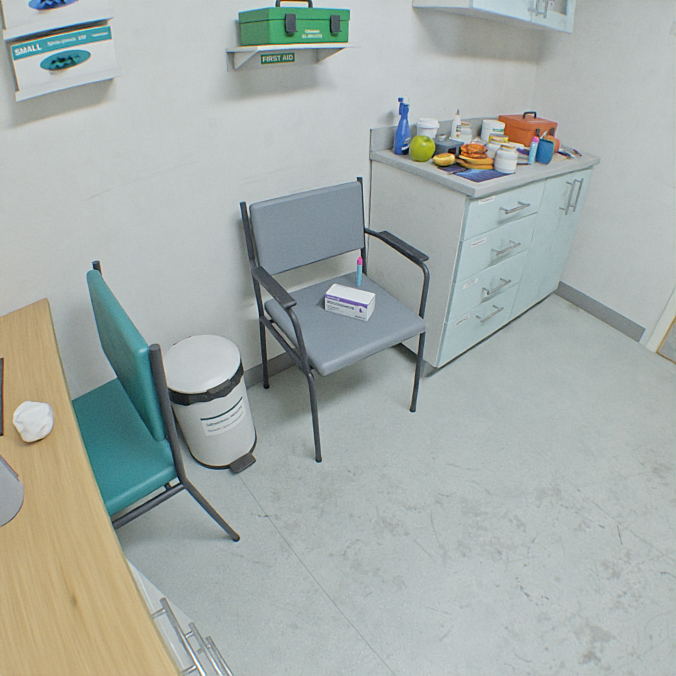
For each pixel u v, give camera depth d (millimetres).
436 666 958
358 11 1188
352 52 1269
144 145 1043
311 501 1391
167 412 819
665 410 1666
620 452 1505
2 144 797
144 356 746
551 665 923
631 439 1552
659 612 986
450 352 1756
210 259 1378
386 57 1357
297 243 1412
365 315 1383
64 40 711
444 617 1071
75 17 690
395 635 1036
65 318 1141
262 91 1168
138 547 1219
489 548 1239
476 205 1326
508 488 1415
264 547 1253
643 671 852
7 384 782
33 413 650
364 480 1459
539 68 1888
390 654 992
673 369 1884
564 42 1707
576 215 1943
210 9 933
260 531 1297
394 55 1371
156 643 434
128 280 1223
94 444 982
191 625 695
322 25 974
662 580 1069
